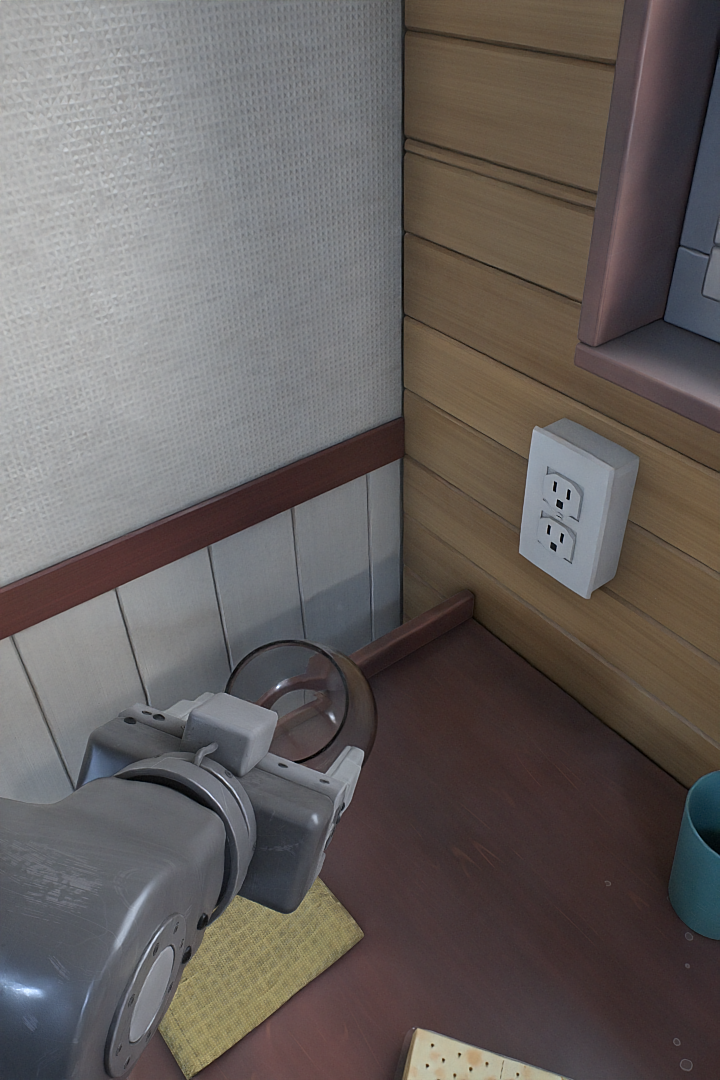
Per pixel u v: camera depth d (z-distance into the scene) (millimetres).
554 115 517
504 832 639
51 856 250
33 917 233
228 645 798
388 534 861
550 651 745
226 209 577
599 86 485
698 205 455
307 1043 530
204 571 731
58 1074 222
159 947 252
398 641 760
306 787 380
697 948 568
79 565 641
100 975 227
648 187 436
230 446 680
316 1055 525
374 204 649
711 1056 518
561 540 622
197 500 687
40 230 510
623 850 625
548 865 618
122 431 613
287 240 618
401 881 612
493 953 570
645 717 677
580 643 709
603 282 455
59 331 548
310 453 738
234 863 327
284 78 556
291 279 637
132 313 573
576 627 702
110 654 713
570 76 497
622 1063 516
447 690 749
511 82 533
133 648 727
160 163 534
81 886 242
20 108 472
